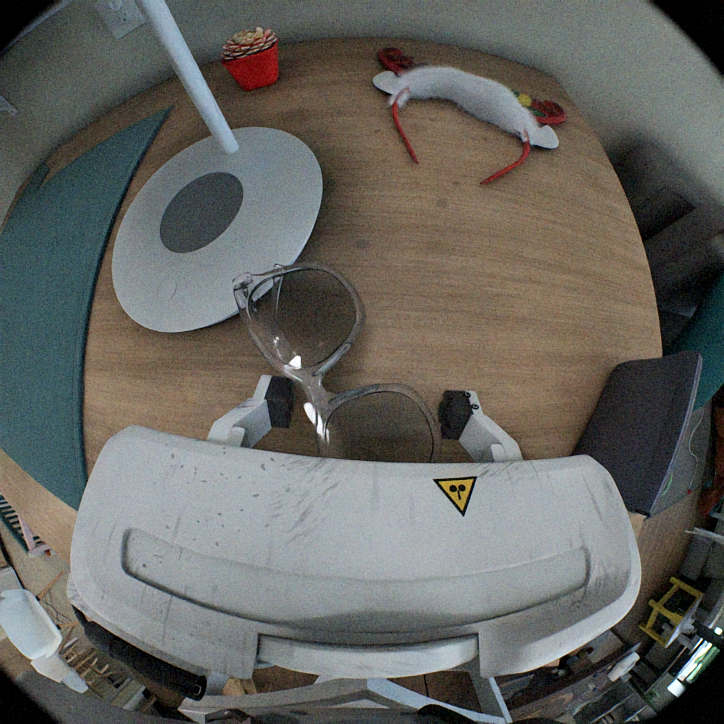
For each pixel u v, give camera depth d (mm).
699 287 249
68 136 261
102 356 192
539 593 52
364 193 192
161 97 233
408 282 183
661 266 294
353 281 185
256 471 82
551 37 136
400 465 89
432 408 175
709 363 221
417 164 193
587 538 61
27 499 185
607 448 127
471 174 190
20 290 212
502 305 179
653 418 100
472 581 59
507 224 184
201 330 188
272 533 67
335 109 204
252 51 153
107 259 202
